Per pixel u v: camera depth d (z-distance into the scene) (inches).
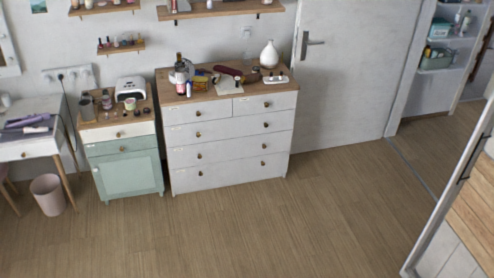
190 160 103.61
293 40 102.93
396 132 140.41
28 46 88.85
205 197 112.12
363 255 98.43
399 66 117.48
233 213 107.99
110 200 109.11
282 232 103.56
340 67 111.29
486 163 64.91
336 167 124.44
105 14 90.13
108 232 100.35
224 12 90.57
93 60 96.51
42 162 111.01
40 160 110.36
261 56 103.21
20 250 93.46
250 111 99.01
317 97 115.97
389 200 113.94
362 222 107.10
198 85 92.86
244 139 104.38
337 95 117.73
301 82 110.75
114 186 101.89
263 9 92.86
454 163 128.16
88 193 110.62
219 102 94.56
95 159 94.78
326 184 118.31
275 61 102.96
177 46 101.11
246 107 97.85
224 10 91.08
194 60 105.15
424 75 133.62
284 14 103.99
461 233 73.12
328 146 130.97
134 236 99.97
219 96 92.94
